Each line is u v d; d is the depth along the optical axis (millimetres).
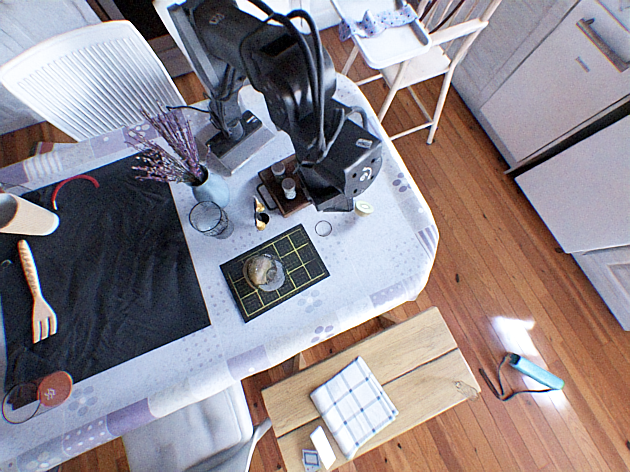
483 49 1407
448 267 1425
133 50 790
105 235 689
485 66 1433
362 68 1790
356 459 1185
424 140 1640
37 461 547
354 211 715
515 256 1445
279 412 844
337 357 889
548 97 1211
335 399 843
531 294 1390
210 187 602
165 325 631
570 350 1318
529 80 1258
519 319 1356
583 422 1232
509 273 1419
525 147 1403
